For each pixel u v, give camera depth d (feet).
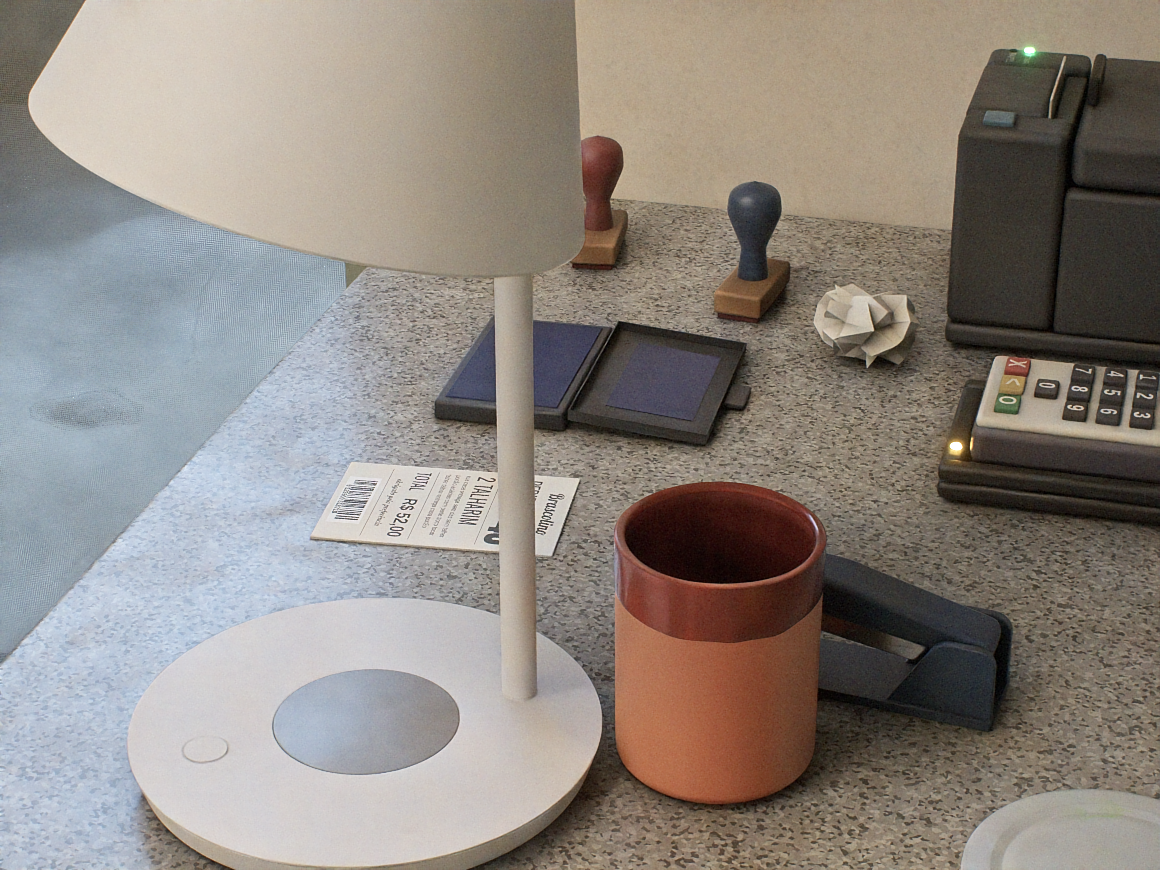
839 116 4.757
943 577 3.449
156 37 2.405
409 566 3.496
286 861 2.773
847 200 4.835
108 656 3.284
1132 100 4.069
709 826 2.916
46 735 3.112
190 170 2.374
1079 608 3.367
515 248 2.494
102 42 2.457
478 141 2.433
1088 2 4.510
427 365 4.120
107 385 10.820
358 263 2.388
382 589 3.438
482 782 2.915
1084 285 4.019
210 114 2.371
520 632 3.027
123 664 3.265
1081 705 3.145
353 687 3.106
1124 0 4.489
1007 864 2.434
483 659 3.168
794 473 3.744
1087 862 2.434
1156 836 2.474
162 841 2.902
